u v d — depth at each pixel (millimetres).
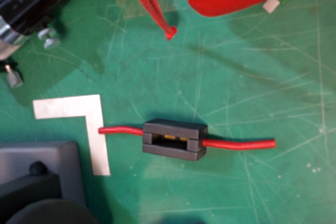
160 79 219
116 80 231
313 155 192
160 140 220
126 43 225
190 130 199
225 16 199
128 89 229
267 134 200
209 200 218
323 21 181
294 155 196
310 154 192
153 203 233
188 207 224
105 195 247
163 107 221
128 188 239
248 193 208
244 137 205
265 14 191
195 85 212
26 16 216
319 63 185
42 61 252
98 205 251
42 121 259
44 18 218
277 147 198
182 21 209
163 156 226
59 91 250
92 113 241
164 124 207
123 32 225
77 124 248
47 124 258
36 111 257
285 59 191
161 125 206
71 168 241
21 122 267
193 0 149
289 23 187
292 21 187
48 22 223
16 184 213
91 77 238
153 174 231
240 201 211
